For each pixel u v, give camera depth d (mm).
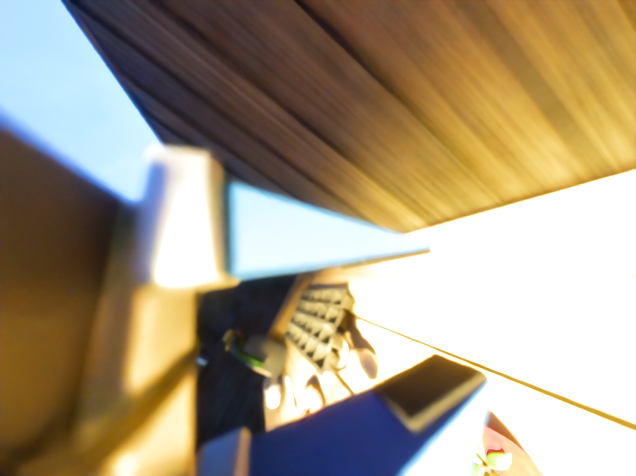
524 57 122
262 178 439
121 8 238
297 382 426
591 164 150
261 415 1220
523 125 151
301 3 155
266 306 1435
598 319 128
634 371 108
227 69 235
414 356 225
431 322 230
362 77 173
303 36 169
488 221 146
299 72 199
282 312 691
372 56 162
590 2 97
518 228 138
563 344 135
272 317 1429
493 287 194
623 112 121
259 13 171
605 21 99
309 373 404
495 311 181
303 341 453
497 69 132
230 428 1137
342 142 252
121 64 339
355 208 370
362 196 323
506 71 131
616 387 110
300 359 476
